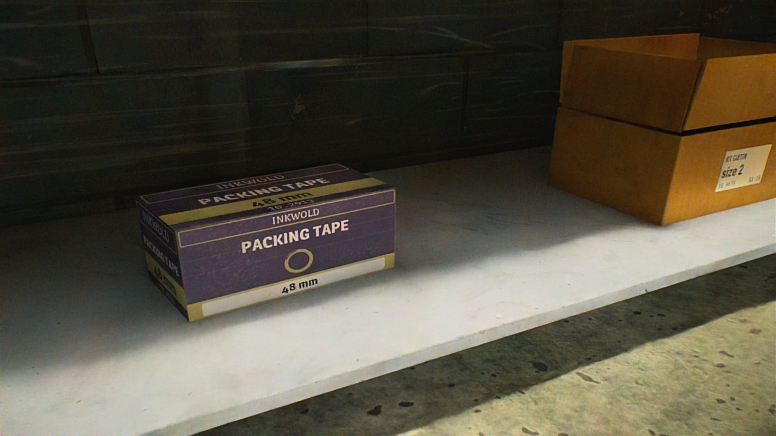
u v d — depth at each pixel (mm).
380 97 1129
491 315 676
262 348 614
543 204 994
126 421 515
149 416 521
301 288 718
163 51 926
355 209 714
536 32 1234
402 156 1205
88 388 554
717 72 818
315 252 708
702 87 819
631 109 909
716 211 963
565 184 1046
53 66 868
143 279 747
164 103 957
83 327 647
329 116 1097
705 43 1101
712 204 950
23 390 551
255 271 676
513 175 1132
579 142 1000
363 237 736
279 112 1051
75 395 545
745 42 1044
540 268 783
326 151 1123
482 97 1237
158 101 952
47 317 665
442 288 732
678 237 876
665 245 851
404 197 1020
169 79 947
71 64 877
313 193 710
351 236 726
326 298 708
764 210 977
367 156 1168
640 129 901
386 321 663
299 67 1035
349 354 606
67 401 538
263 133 1053
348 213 711
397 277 757
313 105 1074
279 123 1059
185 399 541
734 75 838
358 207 715
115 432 503
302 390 564
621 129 928
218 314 674
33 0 826
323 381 572
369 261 756
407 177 1116
